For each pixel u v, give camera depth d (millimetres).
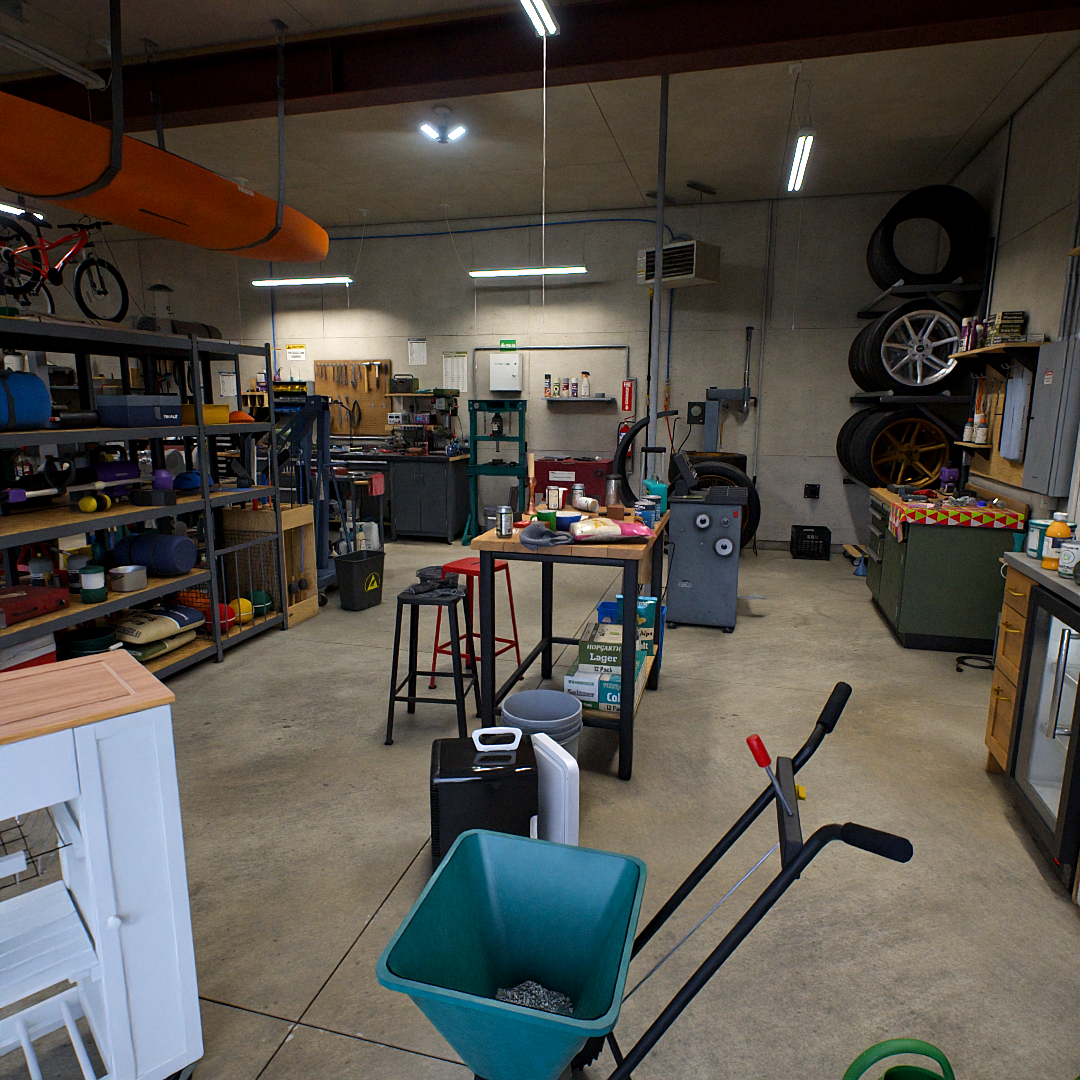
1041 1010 1835
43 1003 1687
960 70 4236
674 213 7187
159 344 3665
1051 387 3785
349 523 6519
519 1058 1234
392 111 4877
